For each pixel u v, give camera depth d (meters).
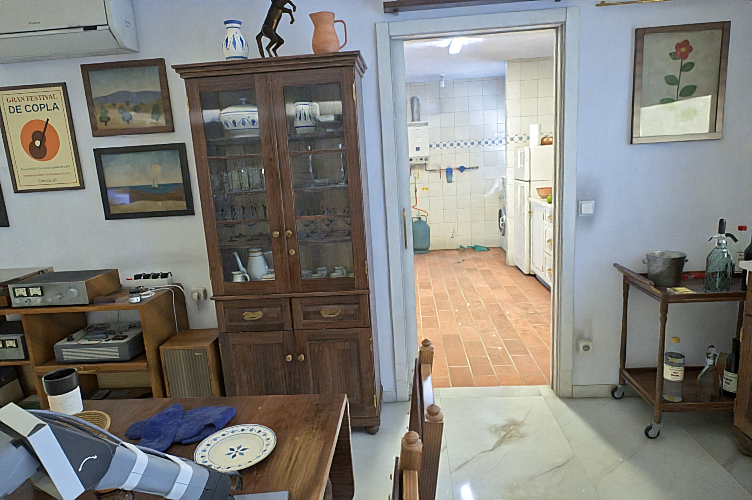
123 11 2.394
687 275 2.507
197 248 2.727
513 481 2.090
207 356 2.403
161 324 2.499
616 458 2.199
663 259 2.348
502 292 4.863
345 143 2.186
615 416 2.537
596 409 2.615
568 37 2.372
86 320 2.861
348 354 2.393
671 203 2.511
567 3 2.352
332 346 2.393
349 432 1.427
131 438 1.224
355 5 2.416
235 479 1.044
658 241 2.554
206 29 2.485
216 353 2.479
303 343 2.395
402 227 2.684
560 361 2.714
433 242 7.224
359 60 2.150
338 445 1.437
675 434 2.350
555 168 2.609
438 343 3.660
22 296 2.357
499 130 6.839
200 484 0.788
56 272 2.602
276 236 2.262
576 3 2.350
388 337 2.761
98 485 0.644
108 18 2.303
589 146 2.480
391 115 2.501
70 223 2.745
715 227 2.521
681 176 2.481
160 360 2.473
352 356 2.395
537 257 5.040
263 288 2.351
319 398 1.378
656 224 2.537
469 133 6.873
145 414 1.348
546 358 3.284
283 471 1.061
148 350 2.374
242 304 2.375
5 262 2.819
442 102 6.812
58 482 0.588
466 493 2.034
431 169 6.944
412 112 6.736
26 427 0.571
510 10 2.375
